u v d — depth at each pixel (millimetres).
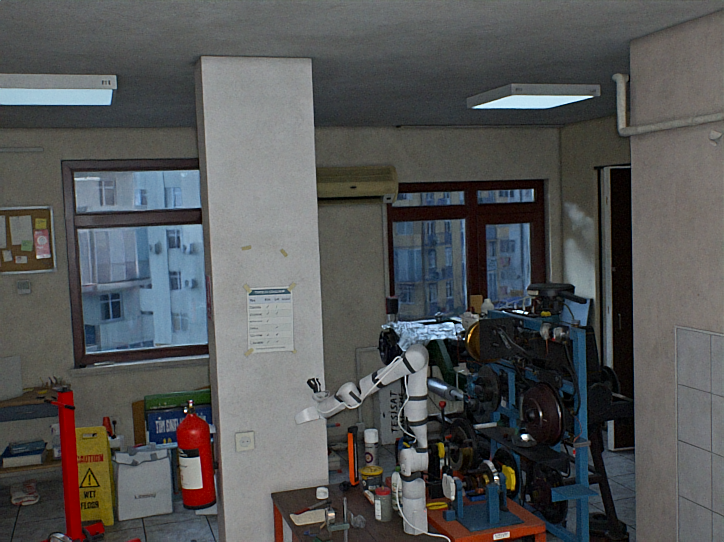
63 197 6266
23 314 6171
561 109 6208
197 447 3734
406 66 4063
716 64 3139
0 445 6175
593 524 4584
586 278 7225
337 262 6912
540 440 3590
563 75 4543
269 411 3773
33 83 3888
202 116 3646
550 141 7472
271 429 3781
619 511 5241
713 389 3258
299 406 3817
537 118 6803
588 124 7059
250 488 3767
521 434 3792
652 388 3618
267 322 3744
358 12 2913
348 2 2767
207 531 5168
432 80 4545
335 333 6943
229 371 3705
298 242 3769
